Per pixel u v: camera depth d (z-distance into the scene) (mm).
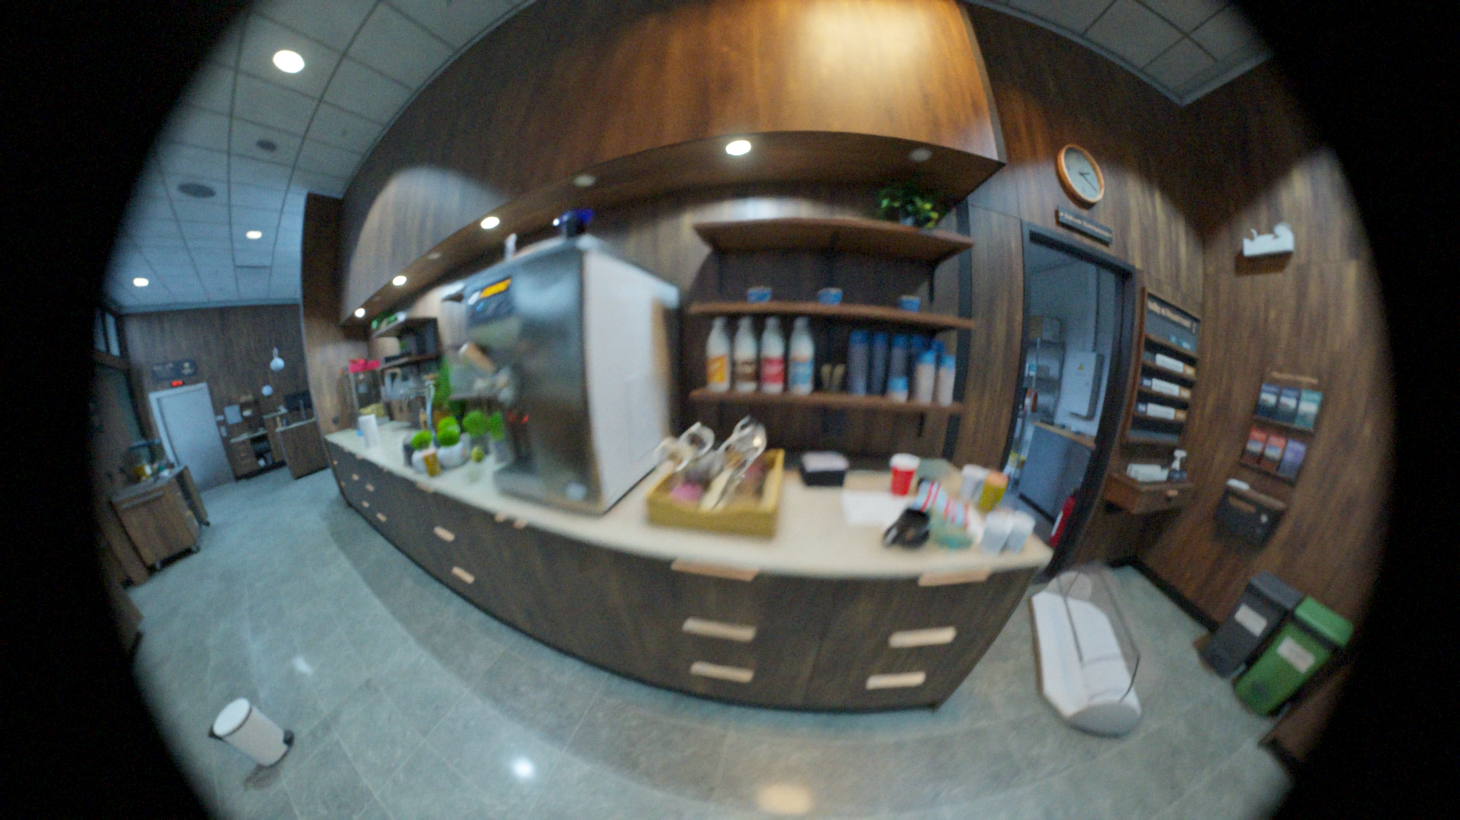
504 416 872
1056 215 756
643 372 981
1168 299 613
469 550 938
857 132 622
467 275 1367
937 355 912
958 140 554
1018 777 389
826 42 501
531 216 1041
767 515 692
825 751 714
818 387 1222
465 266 1351
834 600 654
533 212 1008
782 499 919
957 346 1076
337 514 1486
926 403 920
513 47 559
